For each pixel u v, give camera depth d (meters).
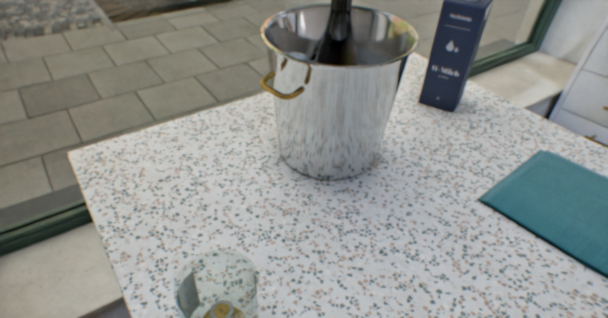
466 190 0.648
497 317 0.484
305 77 0.532
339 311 0.486
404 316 0.483
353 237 0.571
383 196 0.635
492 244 0.567
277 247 0.556
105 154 0.702
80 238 1.139
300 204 0.618
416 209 0.615
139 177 0.659
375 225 0.589
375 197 0.633
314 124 0.580
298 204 0.618
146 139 0.736
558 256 0.554
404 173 0.677
